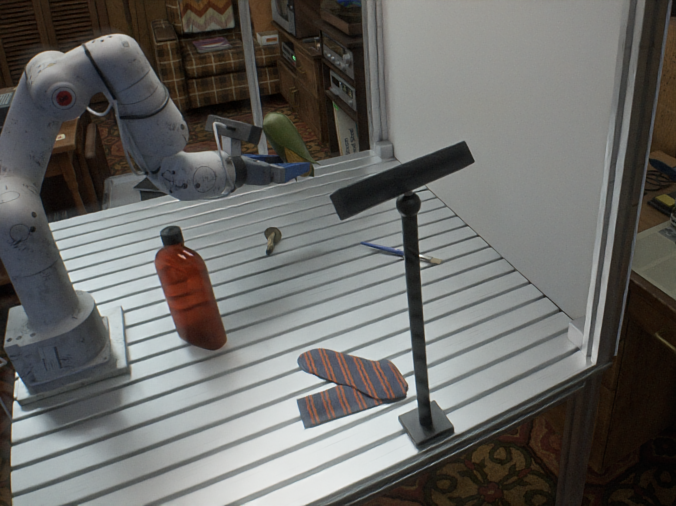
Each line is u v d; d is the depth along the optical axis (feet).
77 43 11.323
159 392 2.521
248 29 3.949
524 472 5.164
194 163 2.784
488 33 3.369
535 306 3.442
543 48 2.981
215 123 2.887
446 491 4.898
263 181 3.160
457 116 3.921
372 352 2.972
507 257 3.816
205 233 3.757
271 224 3.945
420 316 2.255
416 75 4.312
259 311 3.141
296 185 4.471
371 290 3.426
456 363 2.969
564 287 3.351
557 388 2.922
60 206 6.533
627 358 4.325
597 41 2.645
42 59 2.233
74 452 2.134
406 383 2.781
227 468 2.230
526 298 3.502
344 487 2.249
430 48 4.022
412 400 2.750
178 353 2.765
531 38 3.043
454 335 3.156
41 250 2.272
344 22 8.088
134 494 2.031
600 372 3.096
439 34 3.866
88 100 2.272
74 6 10.997
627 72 2.394
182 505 2.036
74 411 2.321
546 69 3.002
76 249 3.406
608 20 2.555
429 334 3.143
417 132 4.535
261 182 3.158
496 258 3.852
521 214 3.543
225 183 2.970
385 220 4.137
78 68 2.189
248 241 3.733
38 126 2.409
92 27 11.387
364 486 2.306
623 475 5.217
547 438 5.541
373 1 4.535
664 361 4.746
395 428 2.556
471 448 2.713
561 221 3.217
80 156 6.223
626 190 2.578
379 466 2.363
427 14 3.945
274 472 2.255
